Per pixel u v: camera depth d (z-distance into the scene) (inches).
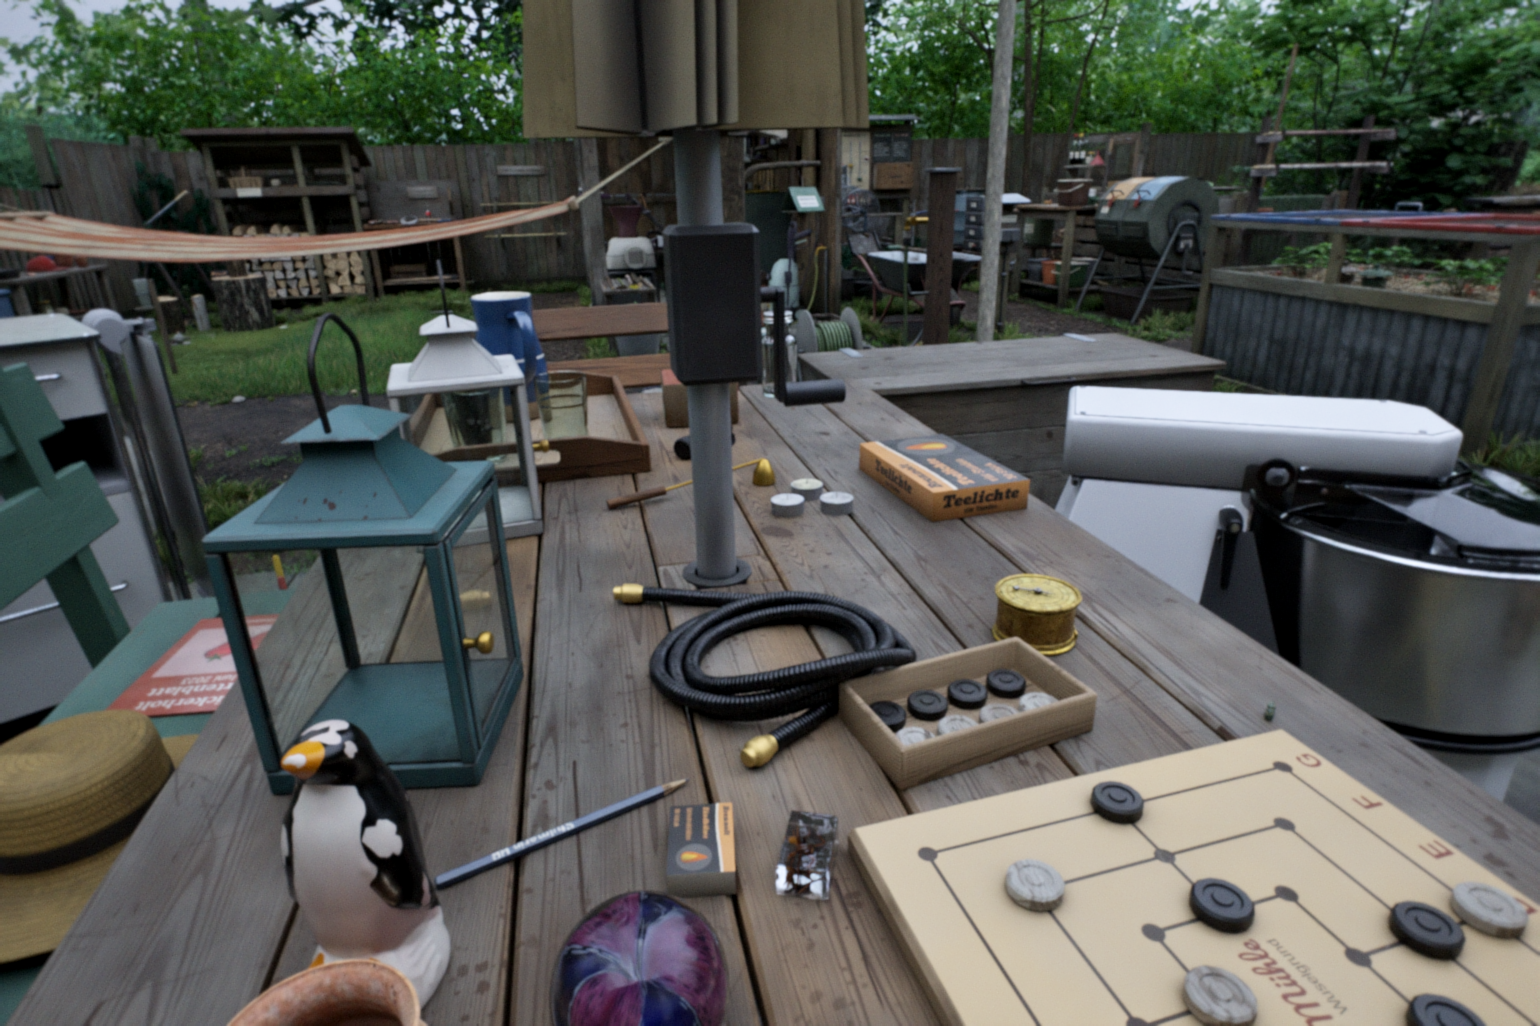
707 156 26.75
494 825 19.86
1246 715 23.14
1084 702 22.14
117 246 106.50
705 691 23.64
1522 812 60.35
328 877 14.02
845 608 27.66
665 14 23.36
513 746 22.67
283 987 13.26
